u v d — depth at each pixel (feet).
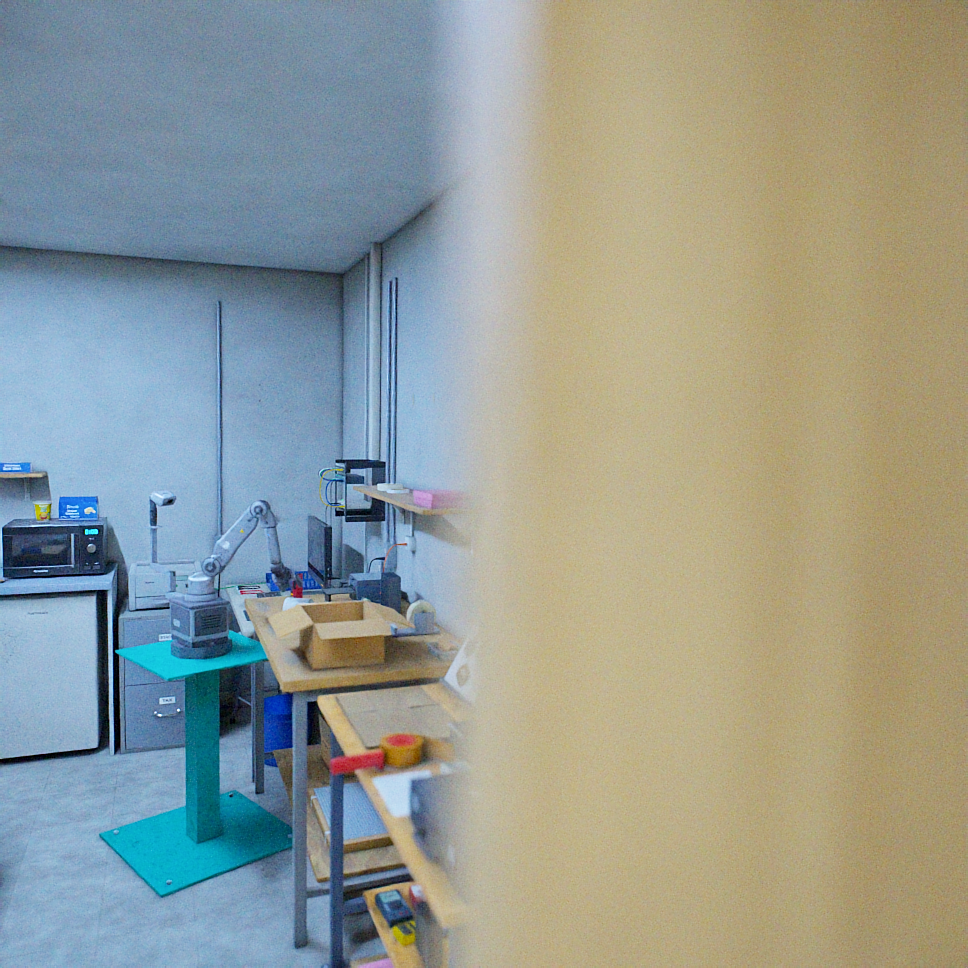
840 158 0.881
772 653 0.889
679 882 0.857
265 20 6.141
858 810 0.960
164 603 14.300
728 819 0.879
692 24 0.792
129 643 13.771
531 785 0.775
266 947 8.826
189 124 8.324
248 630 12.598
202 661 10.486
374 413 13.795
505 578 0.754
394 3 5.864
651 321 0.796
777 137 0.844
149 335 15.318
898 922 1.002
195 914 9.396
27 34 6.425
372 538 14.462
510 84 0.730
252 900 9.688
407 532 12.401
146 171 9.922
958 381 0.981
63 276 14.738
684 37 0.790
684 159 0.799
